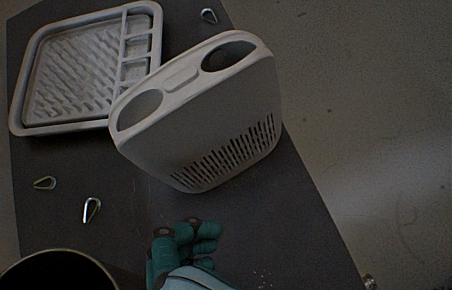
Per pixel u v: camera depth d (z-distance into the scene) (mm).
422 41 1425
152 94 363
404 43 1442
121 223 623
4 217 716
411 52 1418
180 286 135
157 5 704
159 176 474
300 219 551
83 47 761
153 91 357
